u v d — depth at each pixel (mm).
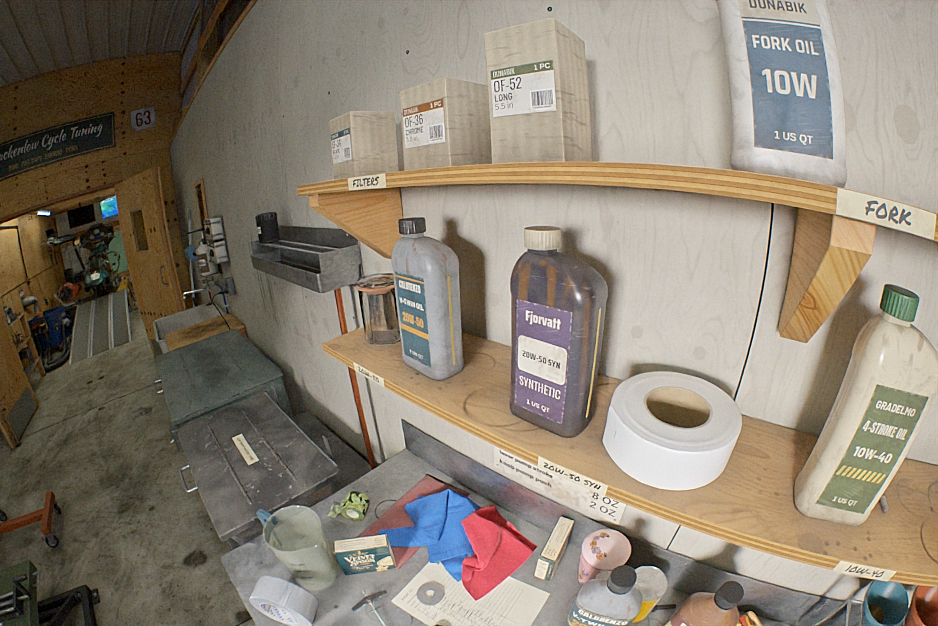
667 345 444
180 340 1827
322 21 740
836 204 138
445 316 514
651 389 384
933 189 133
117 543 1247
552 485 658
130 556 1200
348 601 555
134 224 2906
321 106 837
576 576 582
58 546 1027
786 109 168
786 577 329
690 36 296
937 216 78
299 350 1409
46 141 2035
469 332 703
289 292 1306
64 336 3762
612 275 476
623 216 440
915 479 152
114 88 2488
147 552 1266
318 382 1362
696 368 420
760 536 213
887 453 143
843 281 175
